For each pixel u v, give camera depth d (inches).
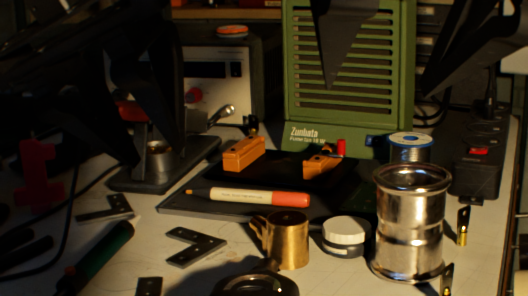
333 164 30.85
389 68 32.14
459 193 29.48
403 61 31.80
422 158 30.46
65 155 34.74
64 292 21.90
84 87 17.73
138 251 25.44
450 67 12.50
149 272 23.95
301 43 33.07
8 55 16.76
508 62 37.65
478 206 28.68
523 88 102.52
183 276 23.66
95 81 17.54
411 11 31.88
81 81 17.70
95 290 22.84
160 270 24.07
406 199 21.69
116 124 17.83
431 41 82.82
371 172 31.54
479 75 82.81
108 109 17.71
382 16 31.19
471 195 29.35
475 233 26.33
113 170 33.47
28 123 32.38
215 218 27.77
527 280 30.23
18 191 28.18
